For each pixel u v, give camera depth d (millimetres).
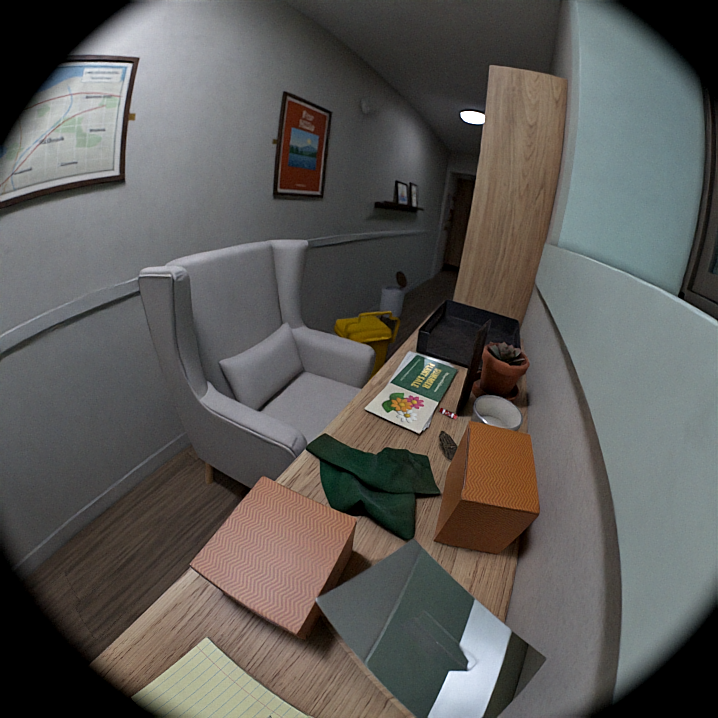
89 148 426
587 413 255
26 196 290
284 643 158
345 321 1676
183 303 648
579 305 329
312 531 205
